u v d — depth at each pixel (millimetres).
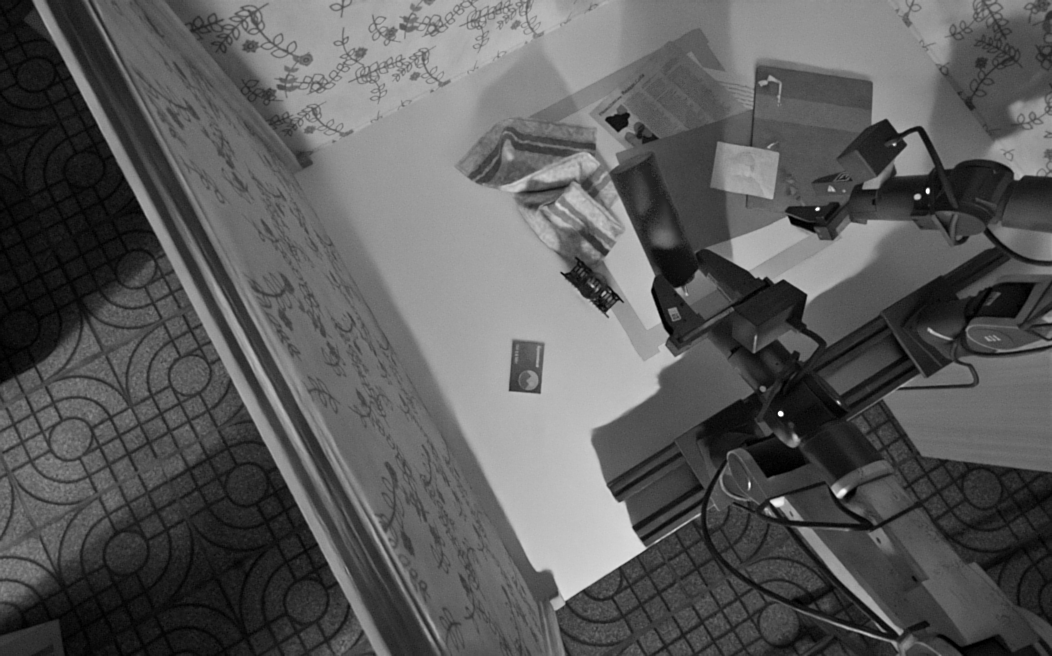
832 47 947
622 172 580
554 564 808
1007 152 919
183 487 1567
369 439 431
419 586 349
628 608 1552
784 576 1578
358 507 269
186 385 1609
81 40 300
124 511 1552
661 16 947
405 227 878
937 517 1615
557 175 852
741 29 948
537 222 847
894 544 456
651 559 1574
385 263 868
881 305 881
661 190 589
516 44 918
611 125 913
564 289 870
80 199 1683
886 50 950
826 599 1572
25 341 1615
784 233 894
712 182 902
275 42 653
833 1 961
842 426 514
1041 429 1213
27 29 1762
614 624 1545
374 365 626
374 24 710
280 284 437
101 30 303
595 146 903
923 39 944
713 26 947
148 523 1549
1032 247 903
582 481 827
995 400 1284
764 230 894
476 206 886
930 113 934
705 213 894
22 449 1569
